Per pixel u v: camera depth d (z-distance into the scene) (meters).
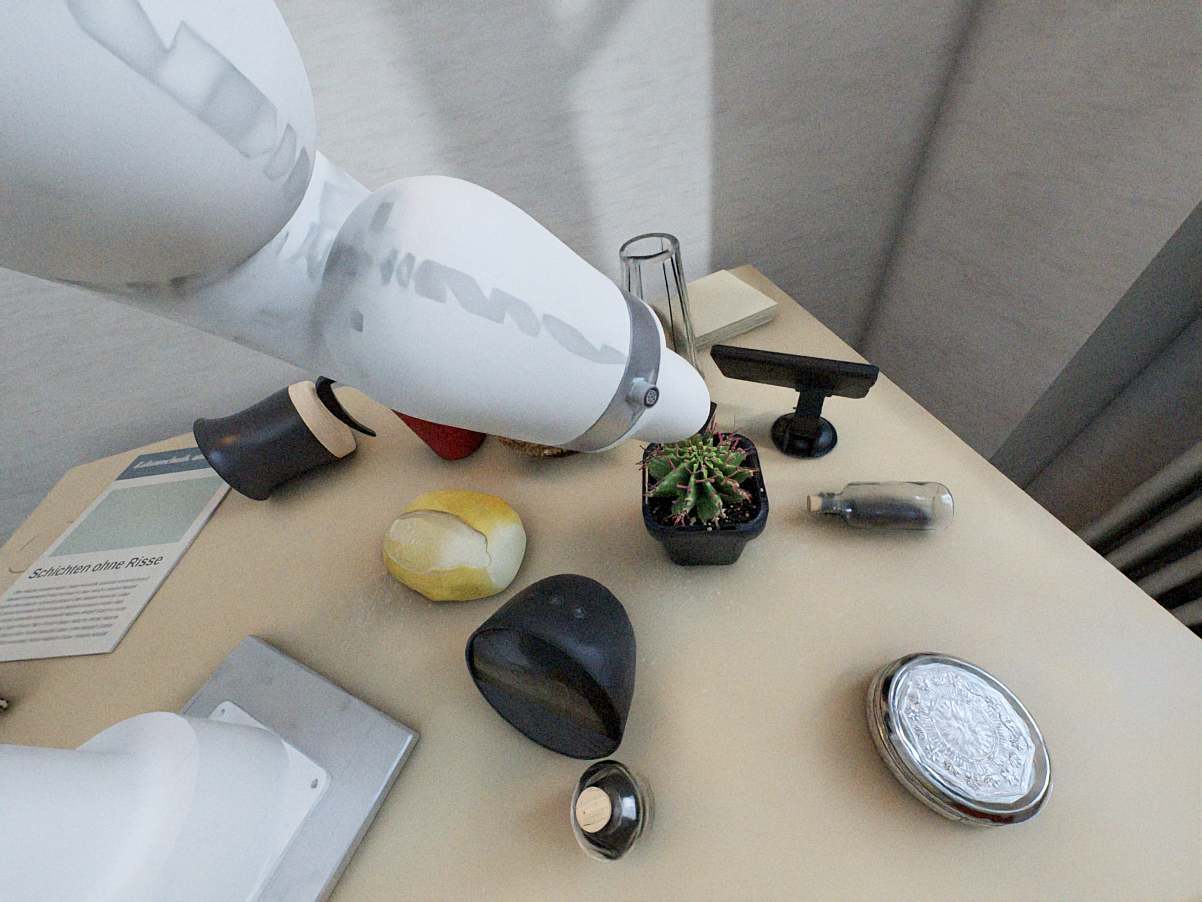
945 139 0.631
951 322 0.714
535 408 0.136
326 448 0.475
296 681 0.333
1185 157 0.415
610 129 0.533
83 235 0.070
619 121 0.530
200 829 0.224
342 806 0.273
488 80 0.470
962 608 0.300
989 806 0.209
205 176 0.072
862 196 0.691
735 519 0.293
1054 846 0.220
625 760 0.275
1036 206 0.546
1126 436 0.690
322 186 0.147
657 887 0.234
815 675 0.288
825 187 0.663
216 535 0.473
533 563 0.382
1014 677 0.269
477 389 0.119
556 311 0.126
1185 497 0.643
